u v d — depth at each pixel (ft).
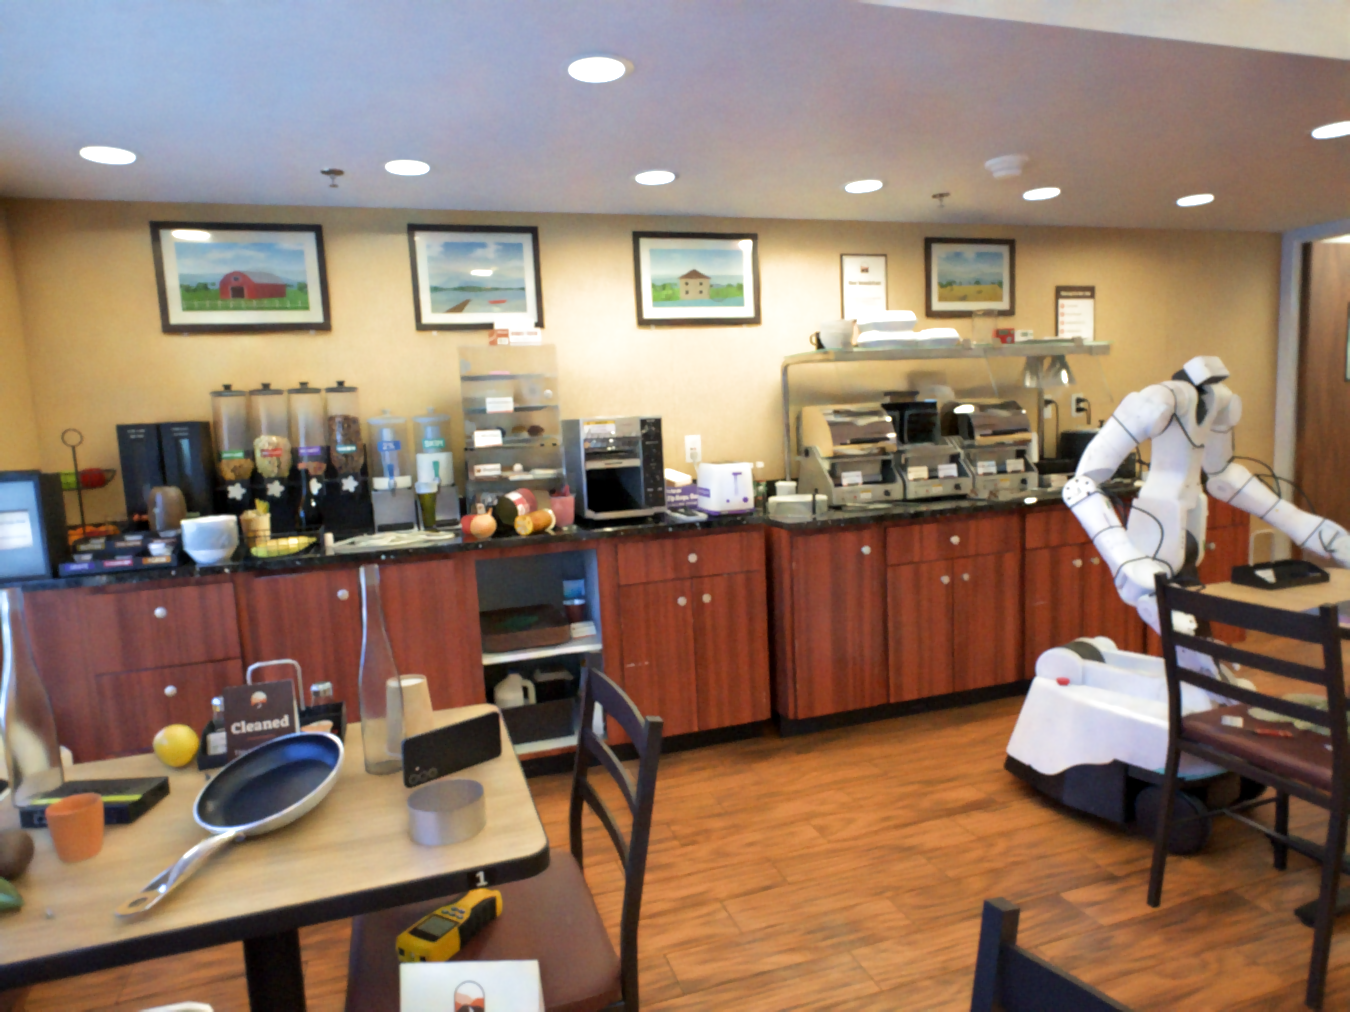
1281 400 15.367
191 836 3.729
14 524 7.837
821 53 6.514
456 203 10.406
